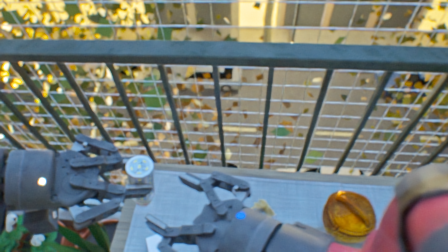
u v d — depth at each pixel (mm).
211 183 411
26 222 391
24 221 391
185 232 355
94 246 909
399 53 510
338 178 737
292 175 749
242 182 396
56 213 434
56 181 364
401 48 518
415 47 518
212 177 413
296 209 693
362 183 725
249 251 308
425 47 516
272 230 317
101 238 1089
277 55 523
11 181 324
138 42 568
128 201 729
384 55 509
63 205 355
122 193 391
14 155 340
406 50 514
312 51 525
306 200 705
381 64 505
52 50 568
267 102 640
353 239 589
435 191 174
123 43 568
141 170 404
